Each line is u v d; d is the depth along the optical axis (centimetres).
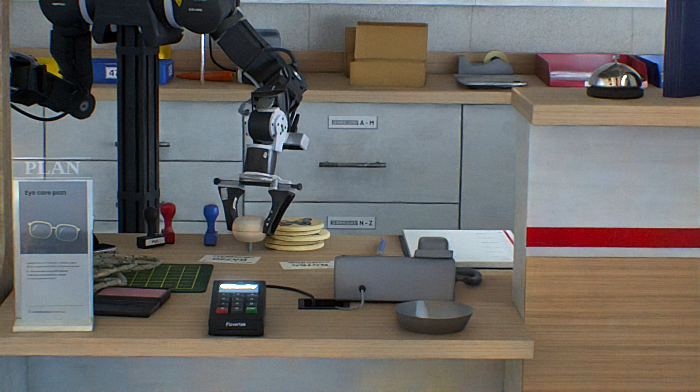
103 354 253.2
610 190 263.7
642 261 264.8
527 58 489.5
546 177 263.1
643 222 264.6
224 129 443.8
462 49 490.2
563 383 267.5
